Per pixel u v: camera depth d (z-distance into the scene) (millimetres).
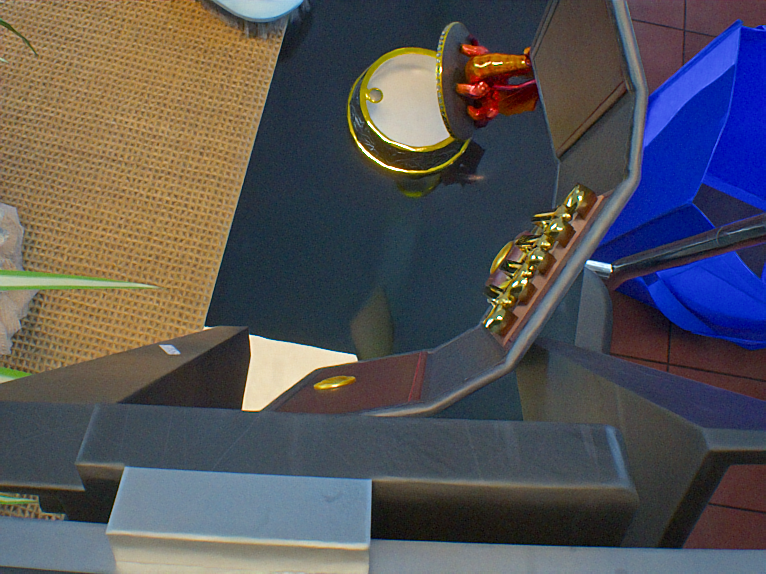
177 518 66
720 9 1395
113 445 72
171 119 475
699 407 90
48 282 245
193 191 462
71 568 67
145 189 461
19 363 427
